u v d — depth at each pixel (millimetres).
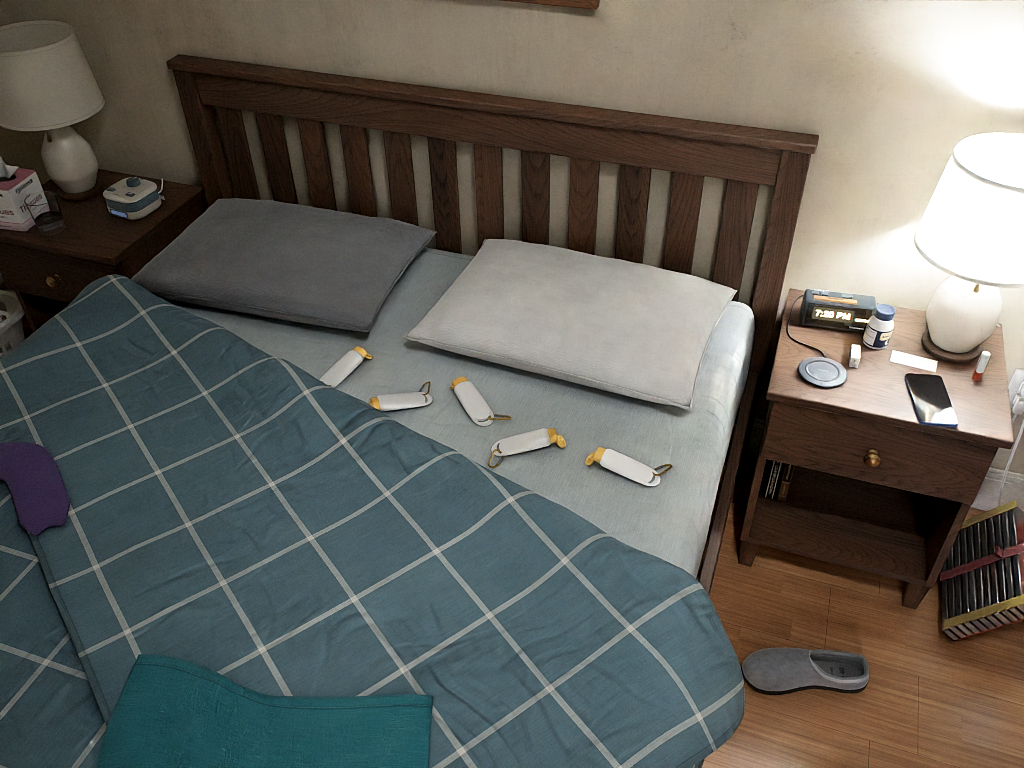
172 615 1441
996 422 1751
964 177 1640
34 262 2415
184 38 2326
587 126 2024
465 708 1307
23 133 2743
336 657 1376
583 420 1842
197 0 2243
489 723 1289
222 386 1862
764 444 1938
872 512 2211
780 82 1881
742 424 2124
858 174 1944
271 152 2389
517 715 1297
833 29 1784
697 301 1972
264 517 1596
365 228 2208
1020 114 1764
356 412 1749
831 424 1844
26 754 1292
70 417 1810
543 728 1280
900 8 1721
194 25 2291
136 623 1434
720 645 1401
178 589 1479
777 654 1981
